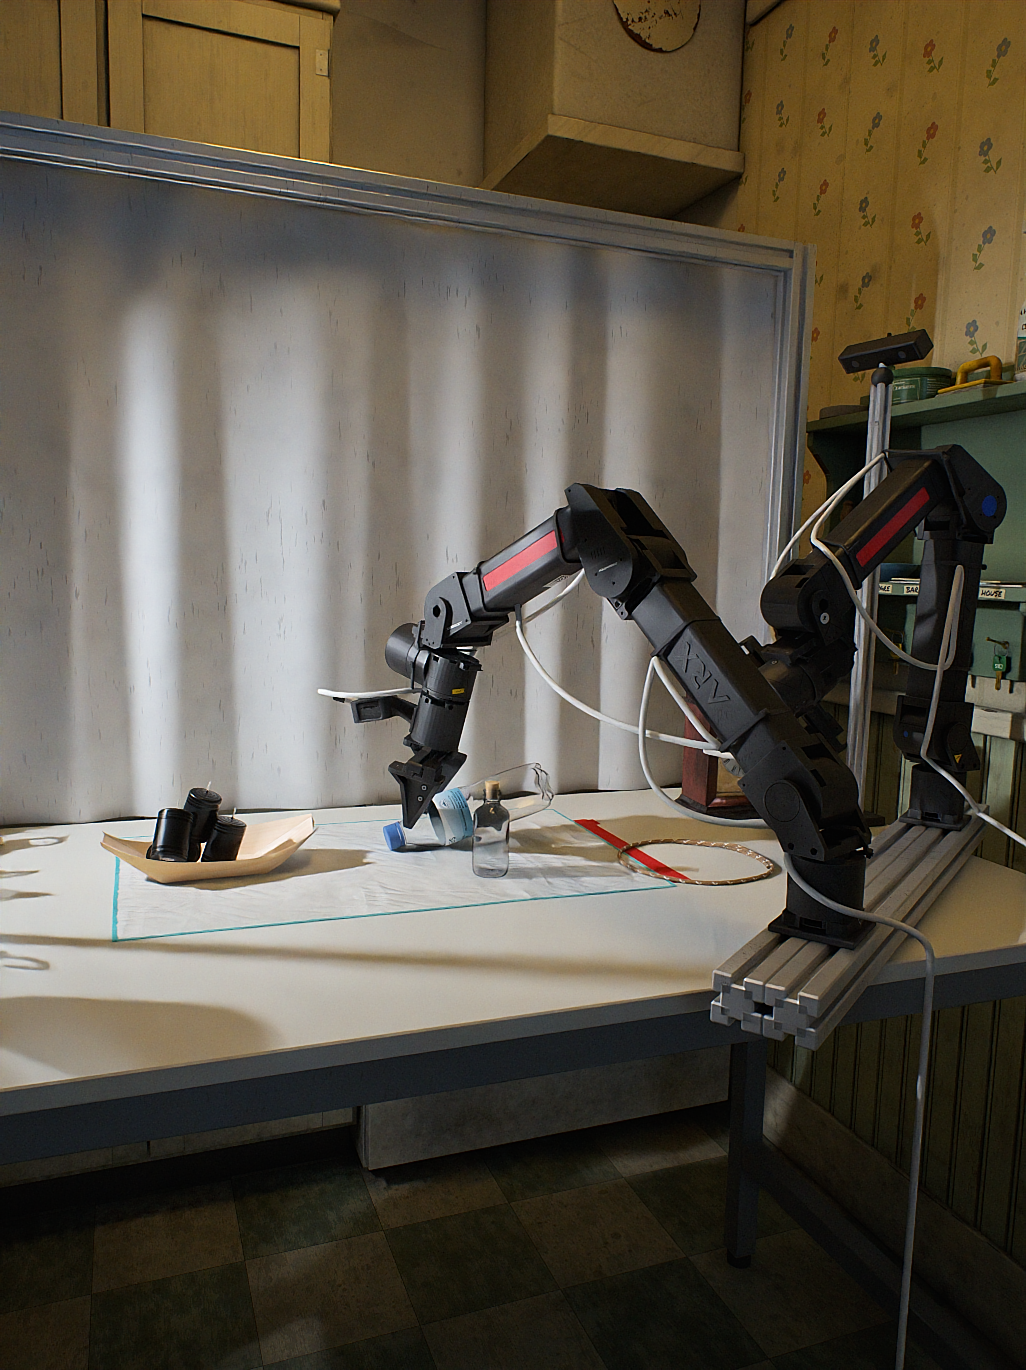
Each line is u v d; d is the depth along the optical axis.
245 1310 1.525
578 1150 1.965
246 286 1.266
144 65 1.760
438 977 0.817
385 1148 1.805
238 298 1.265
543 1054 0.774
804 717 1.189
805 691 1.065
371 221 1.300
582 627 1.485
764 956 0.791
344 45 2.171
